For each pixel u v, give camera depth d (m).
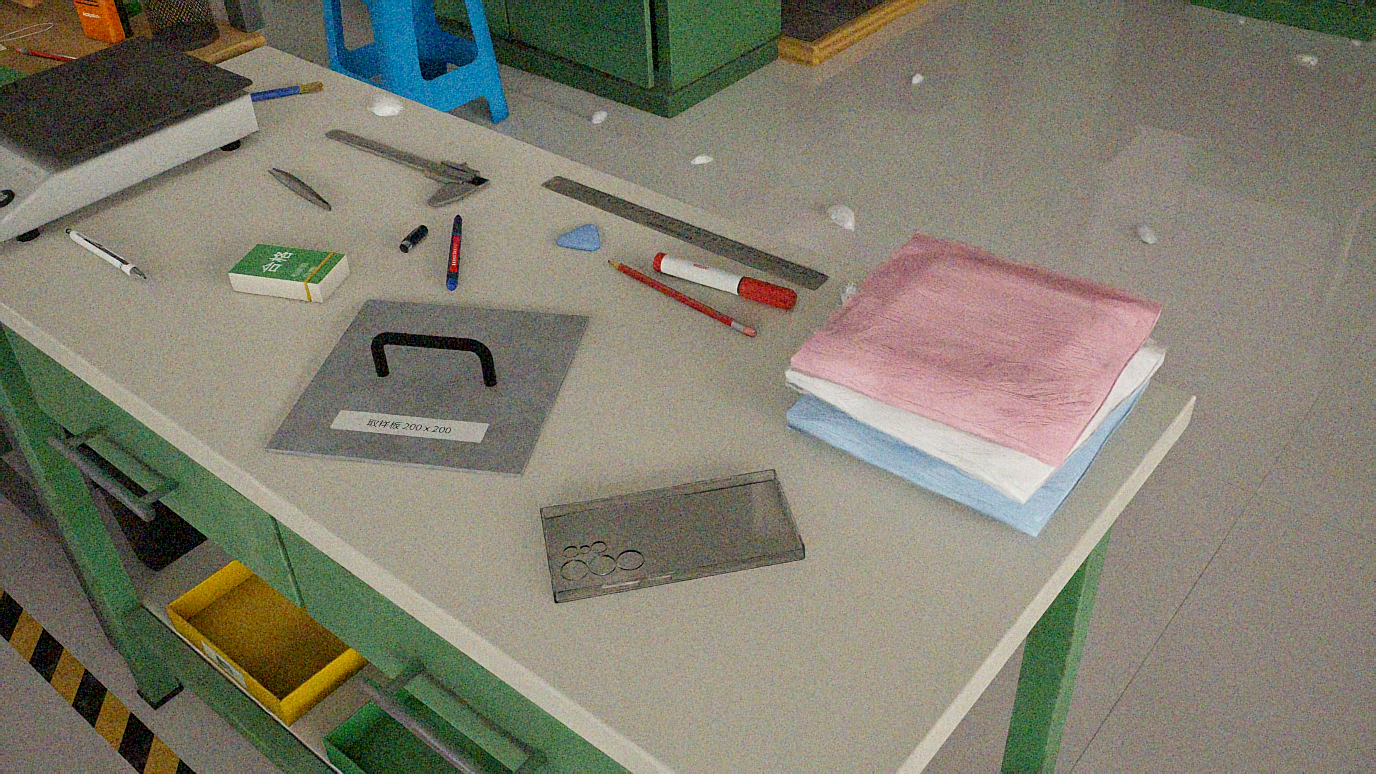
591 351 1.003
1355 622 1.765
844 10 3.541
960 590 0.782
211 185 1.258
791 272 1.084
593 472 0.885
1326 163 2.841
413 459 0.897
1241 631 1.761
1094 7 3.646
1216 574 1.849
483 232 1.161
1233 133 2.977
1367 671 1.696
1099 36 3.474
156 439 1.061
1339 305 2.390
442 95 3.019
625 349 1.003
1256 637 1.751
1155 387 0.938
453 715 0.923
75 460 1.109
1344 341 2.297
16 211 1.153
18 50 1.560
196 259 1.143
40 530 2.025
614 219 1.171
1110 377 0.818
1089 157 2.907
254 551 1.039
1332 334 2.316
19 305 1.092
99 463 1.778
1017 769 1.185
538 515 0.852
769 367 0.976
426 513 0.858
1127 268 2.522
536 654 0.754
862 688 0.724
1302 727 1.628
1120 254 2.565
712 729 0.705
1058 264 2.544
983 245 2.614
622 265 1.092
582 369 0.984
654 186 2.875
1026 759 1.169
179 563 1.699
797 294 1.057
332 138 1.330
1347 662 1.709
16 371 1.384
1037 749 1.151
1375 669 1.698
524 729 0.845
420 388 0.964
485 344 1.007
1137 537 1.917
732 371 0.974
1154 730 1.634
